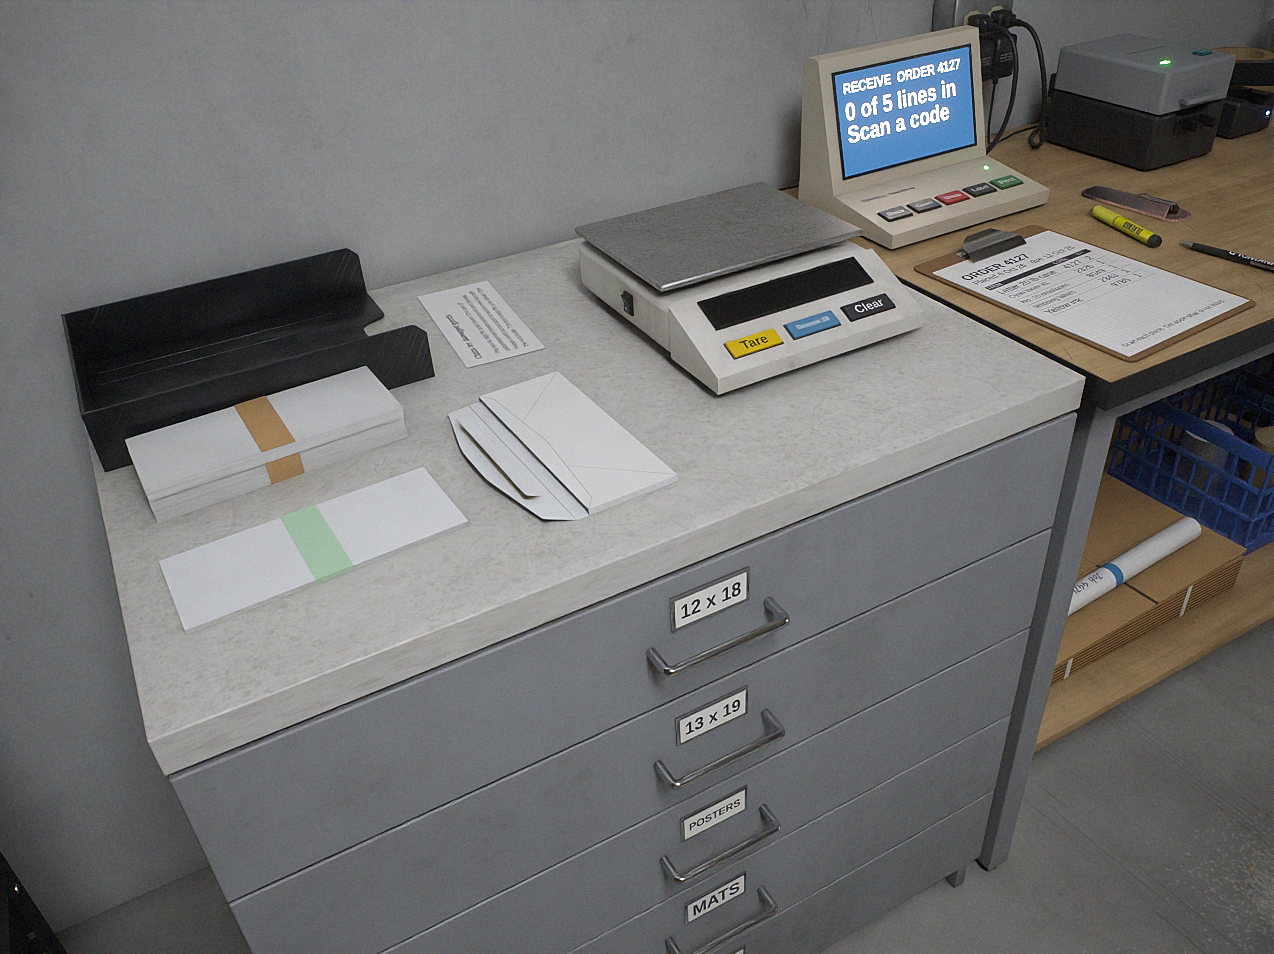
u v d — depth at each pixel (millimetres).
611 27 1334
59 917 1585
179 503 934
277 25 1144
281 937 875
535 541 881
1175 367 1091
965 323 1173
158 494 919
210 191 1192
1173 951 1481
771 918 1293
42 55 1053
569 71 1334
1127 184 1509
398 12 1199
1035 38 1511
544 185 1394
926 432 991
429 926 966
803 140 1436
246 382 1031
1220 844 1620
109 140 1118
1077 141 1628
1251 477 1799
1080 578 1731
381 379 1102
